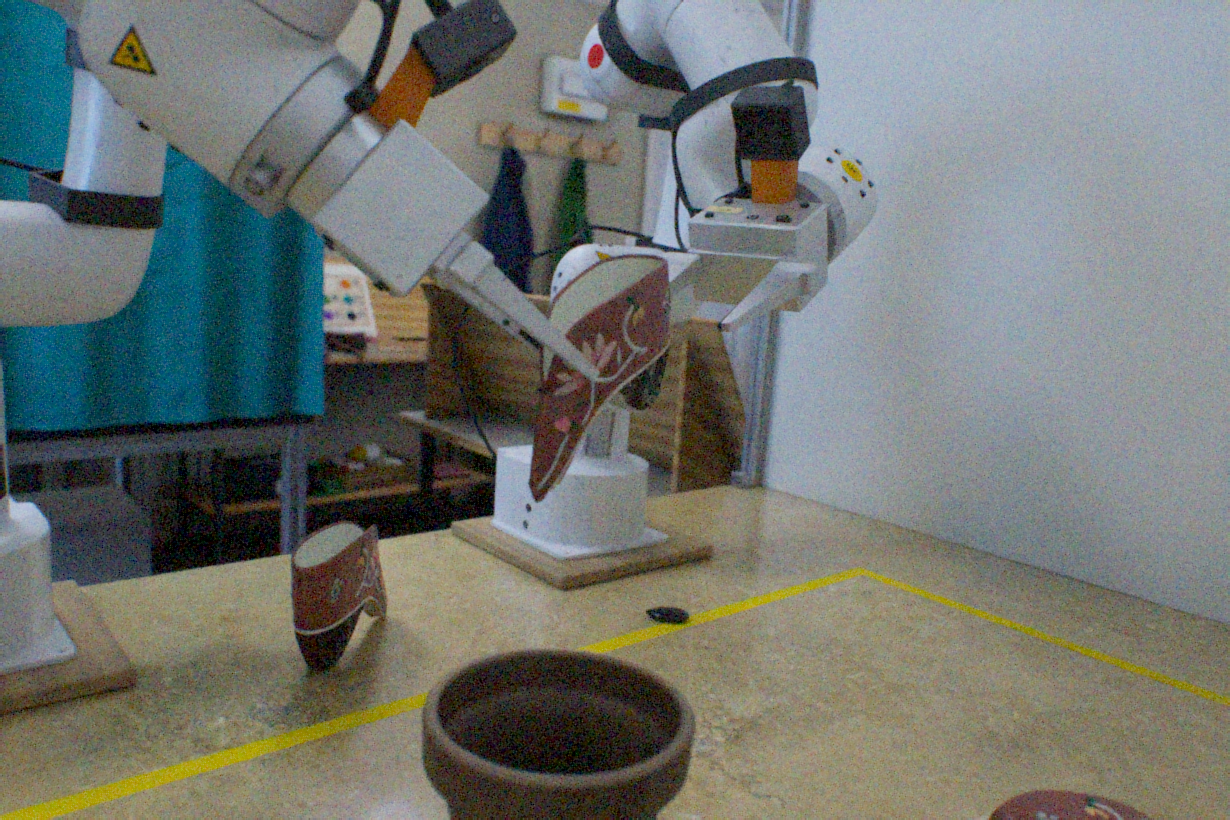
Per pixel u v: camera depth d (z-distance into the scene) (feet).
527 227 13.593
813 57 3.683
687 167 2.444
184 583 2.489
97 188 1.990
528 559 2.749
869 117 3.506
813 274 1.882
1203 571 2.742
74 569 6.348
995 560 3.174
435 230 1.311
